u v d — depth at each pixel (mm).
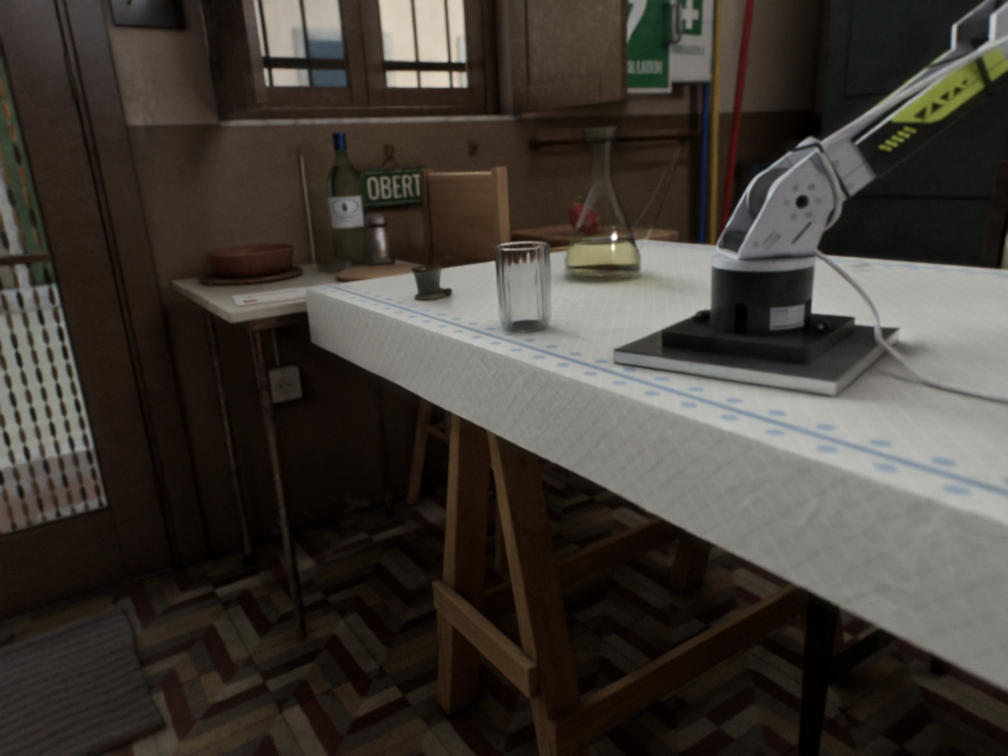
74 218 1576
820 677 1088
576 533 1915
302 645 1531
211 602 1702
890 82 2087
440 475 2250
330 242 1899
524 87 2057
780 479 509
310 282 1540
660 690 1114
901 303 915
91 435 1695
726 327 705
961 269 1113
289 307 1326
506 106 2179
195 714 1356
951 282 1023
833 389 597
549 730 1012
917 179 2079
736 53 2565
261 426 1902
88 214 1589
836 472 473
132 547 1789
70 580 1728
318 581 1761
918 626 445
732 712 1291
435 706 1340
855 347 685
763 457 517
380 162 1928
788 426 543
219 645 1547
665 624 1535
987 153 1925
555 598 1018
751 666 1400
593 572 1442
